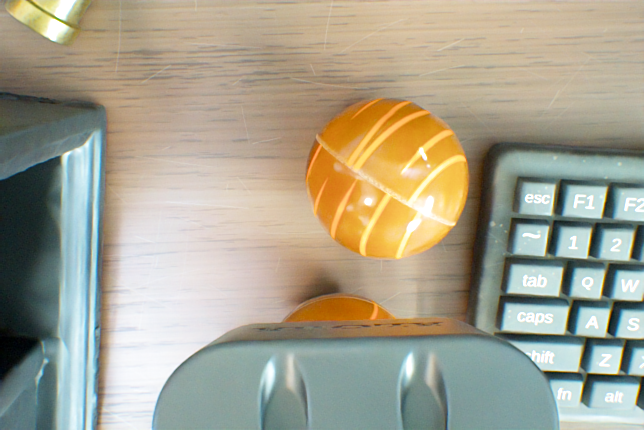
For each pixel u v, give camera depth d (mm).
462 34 276
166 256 298
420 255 298
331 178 235
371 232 235
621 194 267
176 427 77
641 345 288
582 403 301
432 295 303
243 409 77
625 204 268
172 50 277
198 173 289
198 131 285
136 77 279
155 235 295
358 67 279
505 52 278
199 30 275
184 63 278
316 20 275
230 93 281
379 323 94
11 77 279
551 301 284
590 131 286
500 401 76
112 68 278
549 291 278
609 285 281
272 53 277
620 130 286
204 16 274
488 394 77
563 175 270
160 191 291
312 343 78
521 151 268
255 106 282
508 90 282
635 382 293
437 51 278
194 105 282
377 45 277
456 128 285
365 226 234
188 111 283
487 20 275
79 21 274
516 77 280
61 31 254
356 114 240
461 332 79
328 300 268
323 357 77
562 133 286
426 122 237
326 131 245
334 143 237
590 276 277
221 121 284
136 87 280
